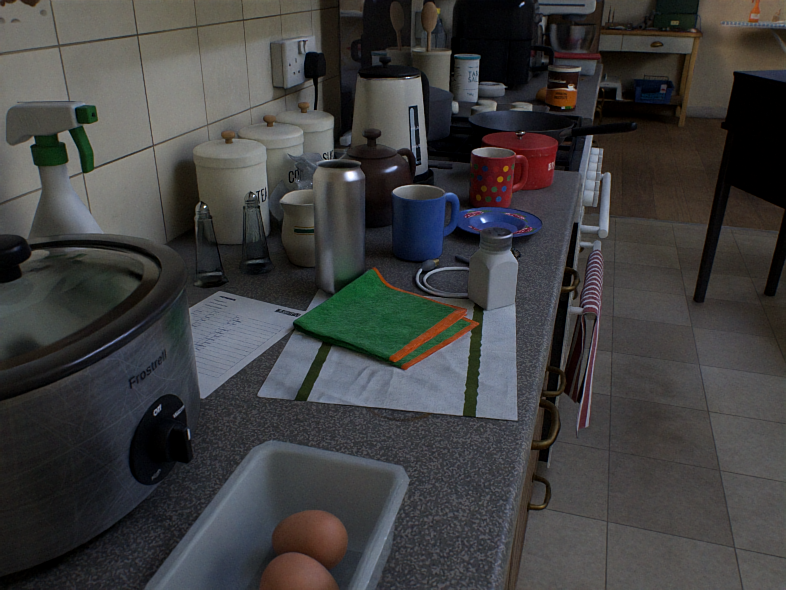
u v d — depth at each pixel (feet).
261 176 3.482
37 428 1.461
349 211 2.825
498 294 2.845
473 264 2.868
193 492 1.874
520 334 2.690
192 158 3.646
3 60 2.430
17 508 1.495
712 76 21.351
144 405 1.703
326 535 1.553
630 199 14.101
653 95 21.056
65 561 1.655
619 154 17.480
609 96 21.456
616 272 10.726
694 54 19.654
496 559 1.670
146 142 3.258
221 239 3.514
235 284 3.093
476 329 2.719
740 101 8.493
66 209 2.360
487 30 7.699
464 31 7.779
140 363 1.664
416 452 2.034
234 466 1.972
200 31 3.566
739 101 8.510
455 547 1.703
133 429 1.678
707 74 21.369
